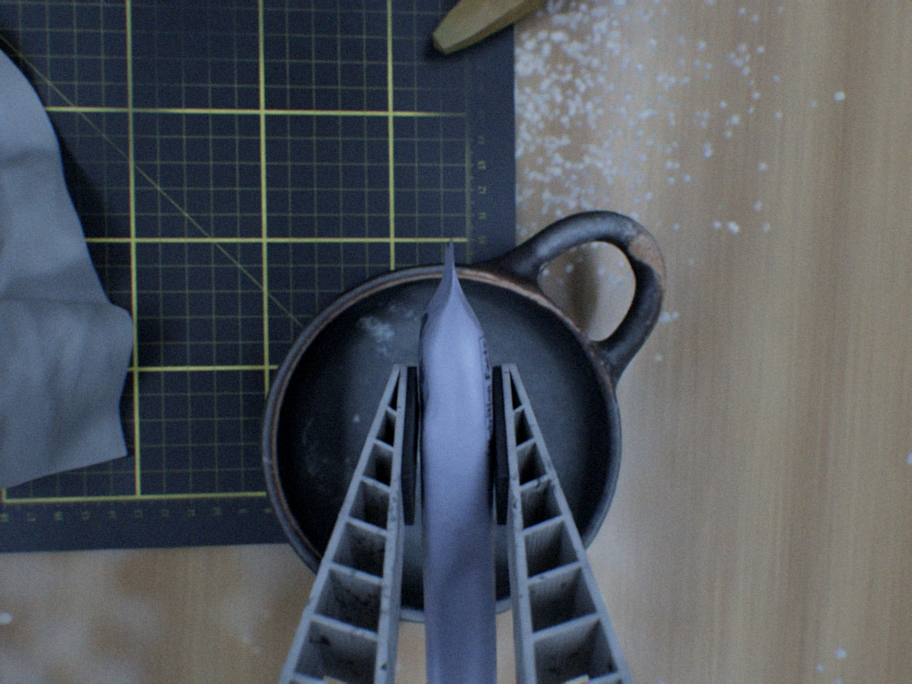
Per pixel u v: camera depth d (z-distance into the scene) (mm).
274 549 301
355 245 299
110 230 291
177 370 294
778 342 317
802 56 315
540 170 307
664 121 311
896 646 325
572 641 121
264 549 301
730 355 316
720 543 317
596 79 308
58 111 288
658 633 316
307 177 296
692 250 313
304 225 297
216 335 295
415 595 270
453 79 300
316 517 274
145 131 291
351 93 297
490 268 260
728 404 316
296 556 302
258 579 301
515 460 146
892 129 320
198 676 300
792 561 320
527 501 143
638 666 315
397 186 300
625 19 309
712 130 313
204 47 292
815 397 319
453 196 301
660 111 311
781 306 317
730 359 316
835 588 322
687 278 313
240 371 296
